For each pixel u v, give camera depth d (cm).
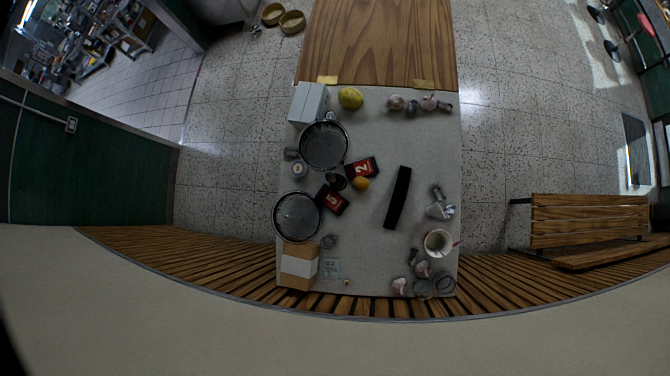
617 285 63.8
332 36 89.7
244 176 175.9
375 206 81.8
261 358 35.5
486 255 162.1
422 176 83.4
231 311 52.2
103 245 58.4
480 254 165.6
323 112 83.0
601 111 194.0
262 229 171.3
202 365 26.8
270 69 187.9
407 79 87.8
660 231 175.7
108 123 89.2
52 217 40.6
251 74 187.1
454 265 79.9
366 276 78.7
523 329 50.8
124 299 33.6
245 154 178.1
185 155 176.4
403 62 88.7
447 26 91.9
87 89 184.5
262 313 55.9
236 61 188.8
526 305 65.6
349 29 90.3
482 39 197.4
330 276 78.1
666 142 173.0
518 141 185.4
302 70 87.4
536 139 186.3
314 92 76.8
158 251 82.5
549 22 206.3
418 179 83.2
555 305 61.6
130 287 40.9
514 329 51.7
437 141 85.1
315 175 82.5
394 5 92.7
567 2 215.0
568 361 31.7
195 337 34.4
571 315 52.3
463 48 195.0
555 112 190.6
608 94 197.8
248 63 188.6
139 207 126.5
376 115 85.7
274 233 171.3
